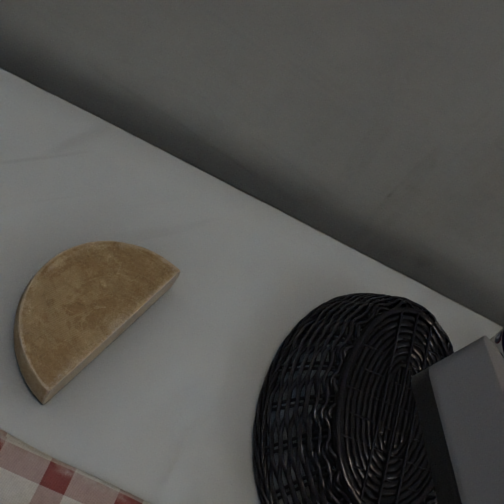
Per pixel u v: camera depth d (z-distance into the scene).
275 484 0.615
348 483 0.566
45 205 0.648
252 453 0.619
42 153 0.667
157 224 0.677
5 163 0.651
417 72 0.594
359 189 0.711
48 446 0.567
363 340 0.622
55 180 0.661
